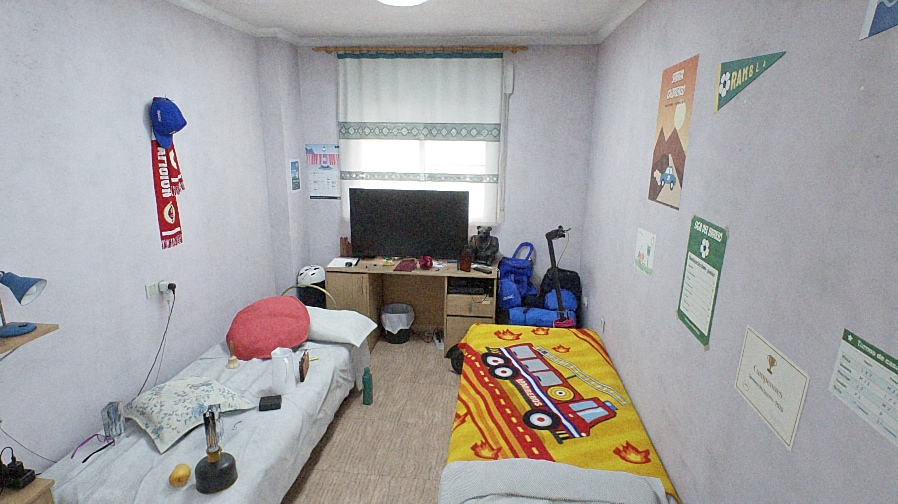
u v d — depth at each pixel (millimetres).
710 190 1659
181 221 2849
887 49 918
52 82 1996
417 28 3499
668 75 2125
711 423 1580
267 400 2397
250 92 3569
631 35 2776
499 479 1671
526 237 4147
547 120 3886
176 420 2129
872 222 937
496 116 3843
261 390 2553
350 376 3139
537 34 3643
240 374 2684
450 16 3132
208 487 1809
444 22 3301
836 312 1026
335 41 3895
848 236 1000
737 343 1434
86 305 2208
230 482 1856
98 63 2219
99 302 2280
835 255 1036
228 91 3282
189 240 2930
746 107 1438
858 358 957
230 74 3298
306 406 2451
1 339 1695
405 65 3829
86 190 2183
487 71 3783
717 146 1619
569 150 3926
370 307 3929
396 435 2913
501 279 3916
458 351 3622
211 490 1814
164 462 1956
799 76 1187
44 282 1779
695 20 1851
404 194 3812
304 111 4080
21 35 1860
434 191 3780
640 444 2032
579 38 3687
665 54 2178
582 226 4071
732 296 1476
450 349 3642
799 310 1150
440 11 3009
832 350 1033
